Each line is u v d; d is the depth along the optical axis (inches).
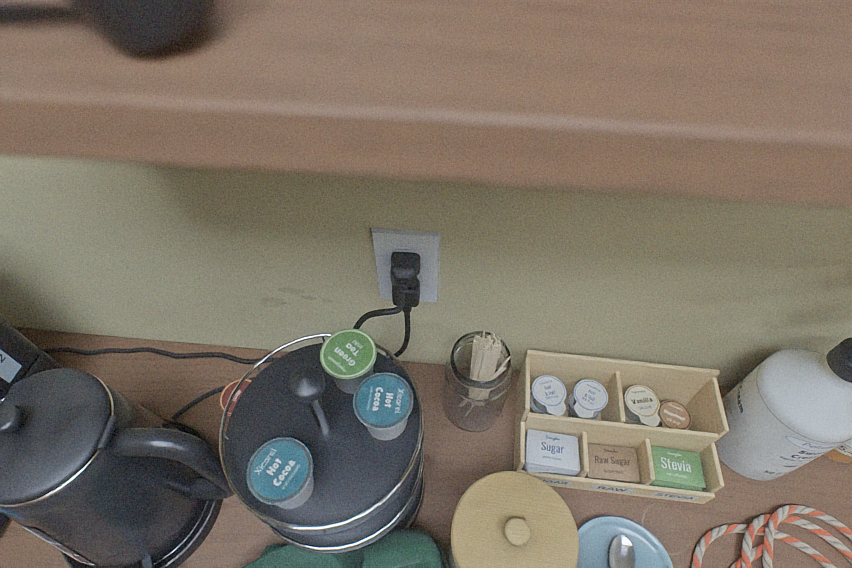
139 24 5.00
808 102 5.02
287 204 19.28
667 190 5.34
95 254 22.95
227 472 16.17
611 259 20.06
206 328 27.37
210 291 24.48
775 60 5.52
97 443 16.19
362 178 17.92
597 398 23.60
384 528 18.12
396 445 17.41
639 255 19.73
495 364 22.88
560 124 4.85
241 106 5.02
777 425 20.30
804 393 19.51
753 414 21.30
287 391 18.65
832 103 5.01
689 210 17.68
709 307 21.91
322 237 20.60
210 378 27.04
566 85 5.19
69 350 27.75
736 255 19.23
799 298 20.88
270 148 5.38
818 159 4.86
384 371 19.16
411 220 19.36
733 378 26.49
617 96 5.07
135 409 18.80
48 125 5.39
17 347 21.88
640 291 21.48
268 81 5.25
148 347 27.94
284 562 19.82
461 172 5.41
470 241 19.99
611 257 19.97
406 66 5.42
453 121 4.92
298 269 22.44
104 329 28.58
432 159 5.31
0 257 23.85
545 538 16.78
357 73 5.34
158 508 19.40
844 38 5.83
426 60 5.50
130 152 5.59
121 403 17.95
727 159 4.96
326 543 18.42
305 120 5.06
